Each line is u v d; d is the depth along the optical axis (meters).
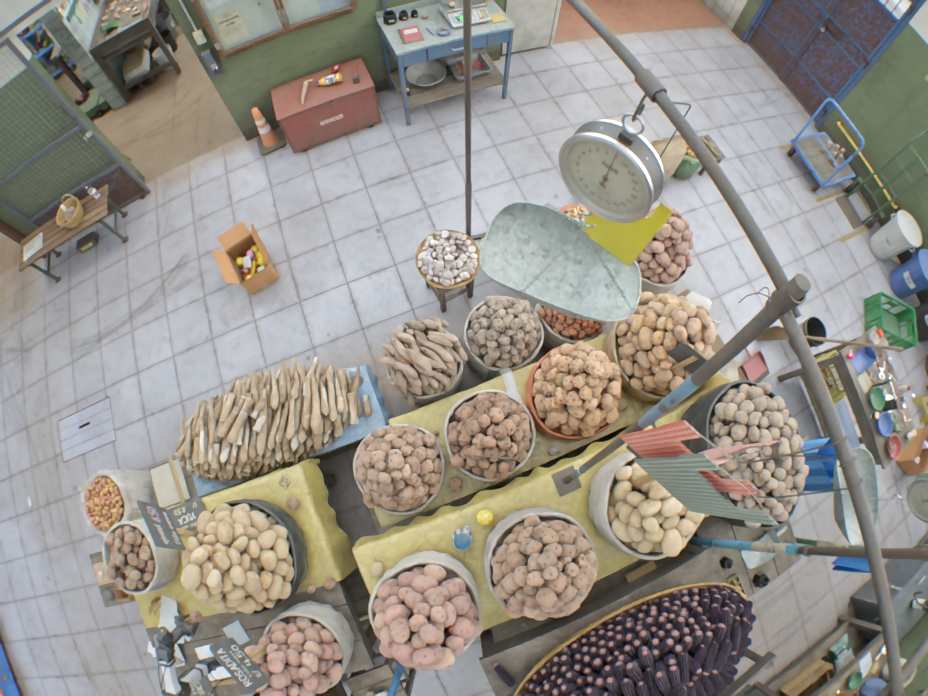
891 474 2.813
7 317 3.343
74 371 3.175
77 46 3.063
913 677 1.592
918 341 3.154
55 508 2.832
